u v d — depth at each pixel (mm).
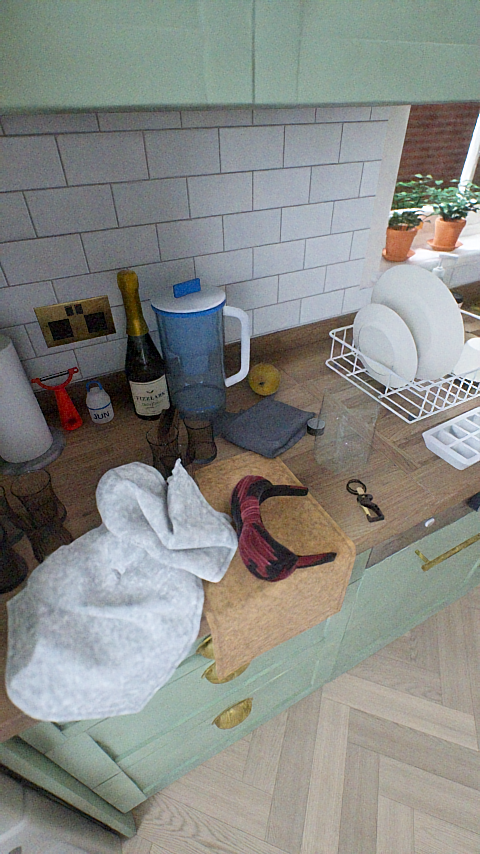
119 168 708
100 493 559
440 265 1131
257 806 1034
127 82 404
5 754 478
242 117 752
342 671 1130
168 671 521
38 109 399
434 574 1033
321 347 1127
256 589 550
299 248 967
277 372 904
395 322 791
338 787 1059
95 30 373
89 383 823
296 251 968
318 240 980
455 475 718
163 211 780
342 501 677
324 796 1046
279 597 566
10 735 455
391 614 1058
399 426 834
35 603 510
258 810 1028
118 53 389
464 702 1204
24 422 717
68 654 465
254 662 778
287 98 480
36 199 678
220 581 561
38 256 726
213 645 552
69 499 696
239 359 1063
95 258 771
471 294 1373
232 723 833
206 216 824
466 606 1437
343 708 1200
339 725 1167
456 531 884
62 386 809
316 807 1030
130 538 529
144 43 393
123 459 774
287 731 1159
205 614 525
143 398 828
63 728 556
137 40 390
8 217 674
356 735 1147
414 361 797
